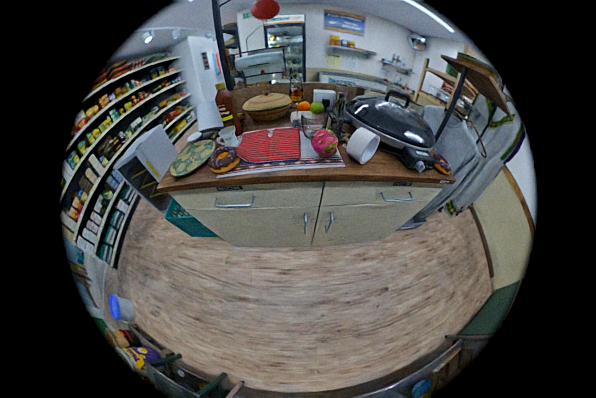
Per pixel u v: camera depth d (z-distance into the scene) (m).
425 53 0.938
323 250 1.032
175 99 1.888
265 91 0.469
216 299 0.796
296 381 0.431
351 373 0.442
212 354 0.509
